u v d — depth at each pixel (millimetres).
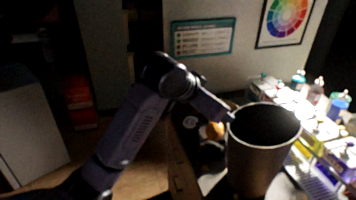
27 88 1558
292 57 1443
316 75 3521
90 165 441
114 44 2221
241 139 883
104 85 2433
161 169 2043
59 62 2613
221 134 885
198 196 970
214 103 468
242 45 1282
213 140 889
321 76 3516
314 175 903
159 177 1972
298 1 1222
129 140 433
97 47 2189
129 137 428
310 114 1022
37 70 3587
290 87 1347
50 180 1925
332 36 3163
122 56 2313
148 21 5971
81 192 434
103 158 436
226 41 1230
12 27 5133
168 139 1467
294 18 1275
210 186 870
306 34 1373
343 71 3750
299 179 886
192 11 1091
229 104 1165
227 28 1188
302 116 1009
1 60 3868
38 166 1874
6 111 1532
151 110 428
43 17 2540
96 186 439
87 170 442
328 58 3338
